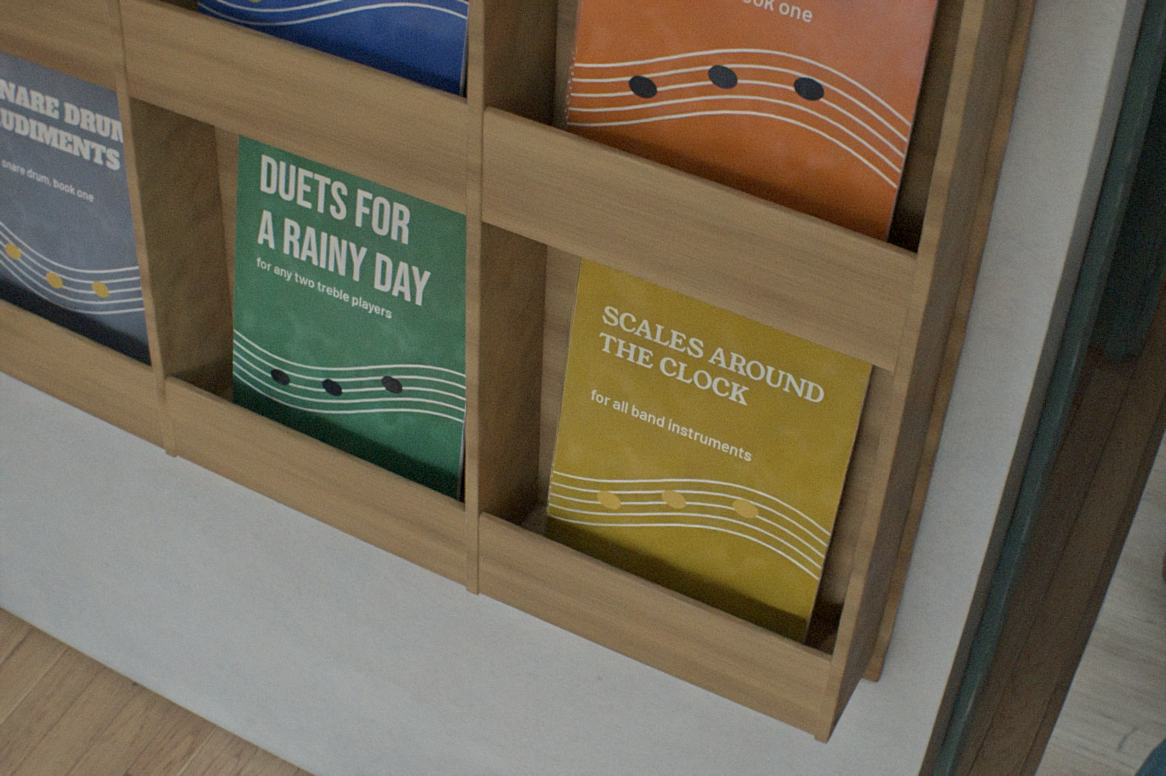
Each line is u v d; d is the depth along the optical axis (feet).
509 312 4.348
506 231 4.161
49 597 6.849
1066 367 4.405
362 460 4.755
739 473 4.414
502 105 3.899
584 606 4.642
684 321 4.287
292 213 4.686
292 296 4.816
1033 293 3.884
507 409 4.557
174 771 6.604
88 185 4.988
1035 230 3.787
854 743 5.056
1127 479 8.032
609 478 4.604
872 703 4.919
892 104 3.558
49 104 4.920
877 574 4.247
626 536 4.665
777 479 4.371
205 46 4.098
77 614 6.812
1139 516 3.469
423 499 4.696
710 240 3.738
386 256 4.607
